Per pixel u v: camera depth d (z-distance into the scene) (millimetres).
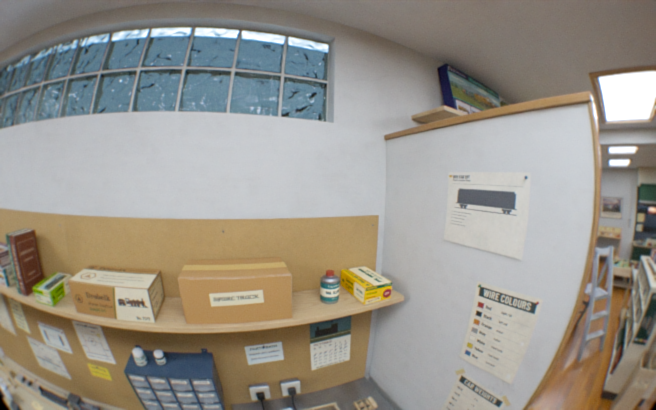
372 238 964
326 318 677
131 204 625
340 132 923
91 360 460
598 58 536
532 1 472
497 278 514
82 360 433
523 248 451
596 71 644
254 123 792
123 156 606
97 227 544
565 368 1118
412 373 756
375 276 833
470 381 505
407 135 884
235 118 764
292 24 824
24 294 243
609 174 3442
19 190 357
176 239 670
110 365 505
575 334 1543
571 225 337
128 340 565
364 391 882
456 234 662
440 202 733
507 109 484
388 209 995
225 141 755
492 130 546
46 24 290
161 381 492
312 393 869
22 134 350
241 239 760
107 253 559
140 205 639
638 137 891
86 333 474
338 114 918
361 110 959
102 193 573
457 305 629
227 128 755
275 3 754
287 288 638
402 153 913
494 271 527
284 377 824
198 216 726
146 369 495
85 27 446
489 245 550
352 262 931
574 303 293
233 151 768
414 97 1077
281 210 842
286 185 846
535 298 396
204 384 585
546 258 390
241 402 741
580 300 276
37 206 419
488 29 757
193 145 711
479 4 618
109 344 522
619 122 1000
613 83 623
